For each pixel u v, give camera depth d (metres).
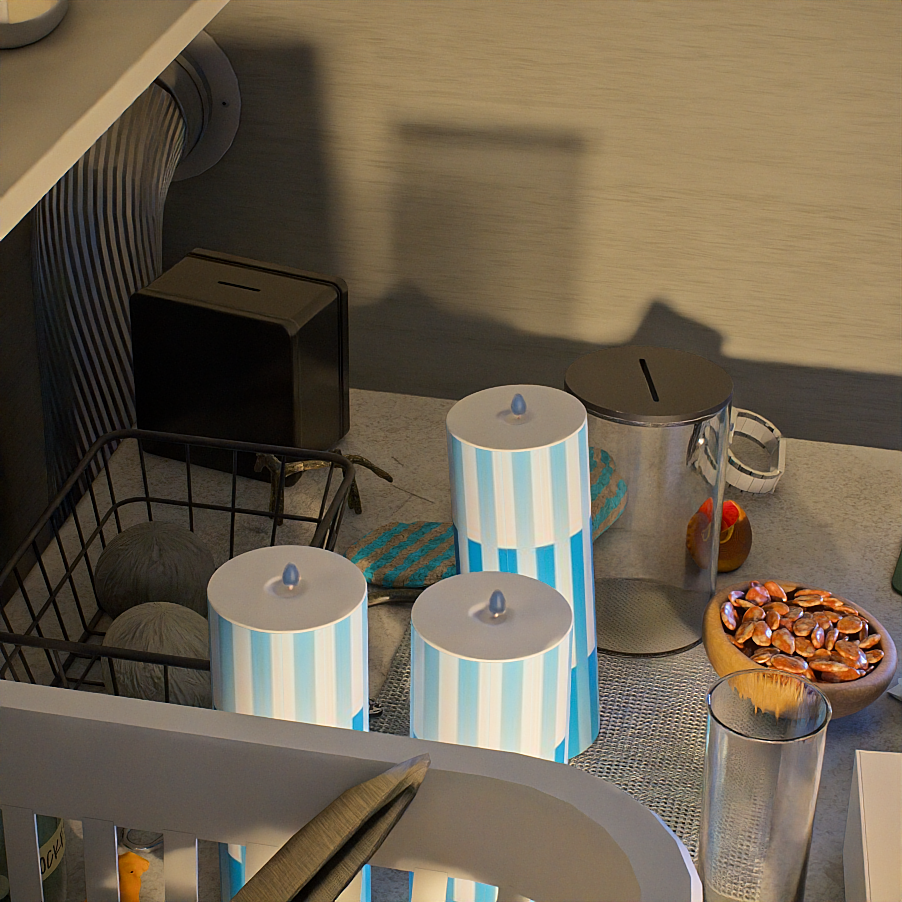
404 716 1.330
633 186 1.782
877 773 1.176
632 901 0.809
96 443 1.427
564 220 1.808
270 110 1.816
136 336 1.551
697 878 0.818
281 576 1.086
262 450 1.426
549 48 1.742
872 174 1.735
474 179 1.808
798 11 1.686
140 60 1.211
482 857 0.873
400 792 0.847
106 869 0.912
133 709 0.896
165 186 1.742
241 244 1.881
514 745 1.052
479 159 1.798
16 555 1.312
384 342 1.897
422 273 1.858
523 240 1.824
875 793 1.161
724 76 1.723
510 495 1.199
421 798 0.870
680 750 1.305
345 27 1.769
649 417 1.303
